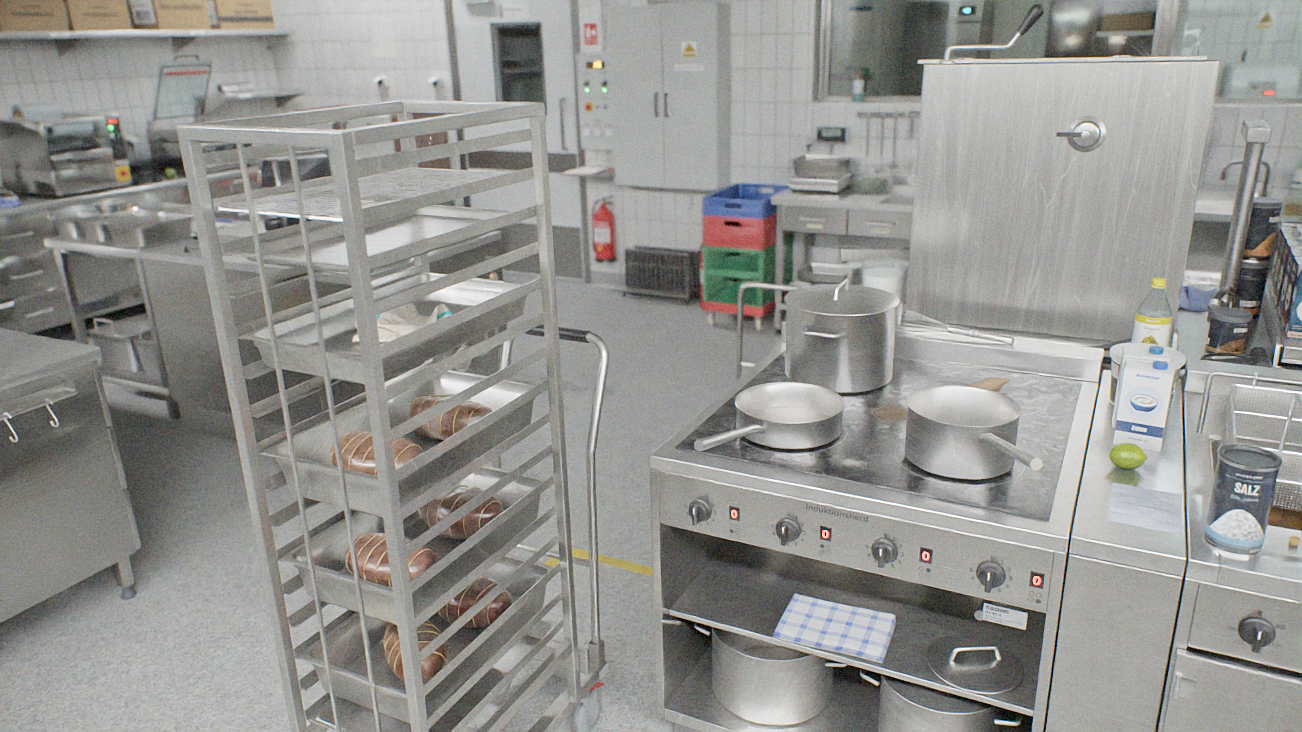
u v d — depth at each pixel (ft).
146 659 9.802
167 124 23.376
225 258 13.855
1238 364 8.151
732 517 7.048
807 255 20.378
